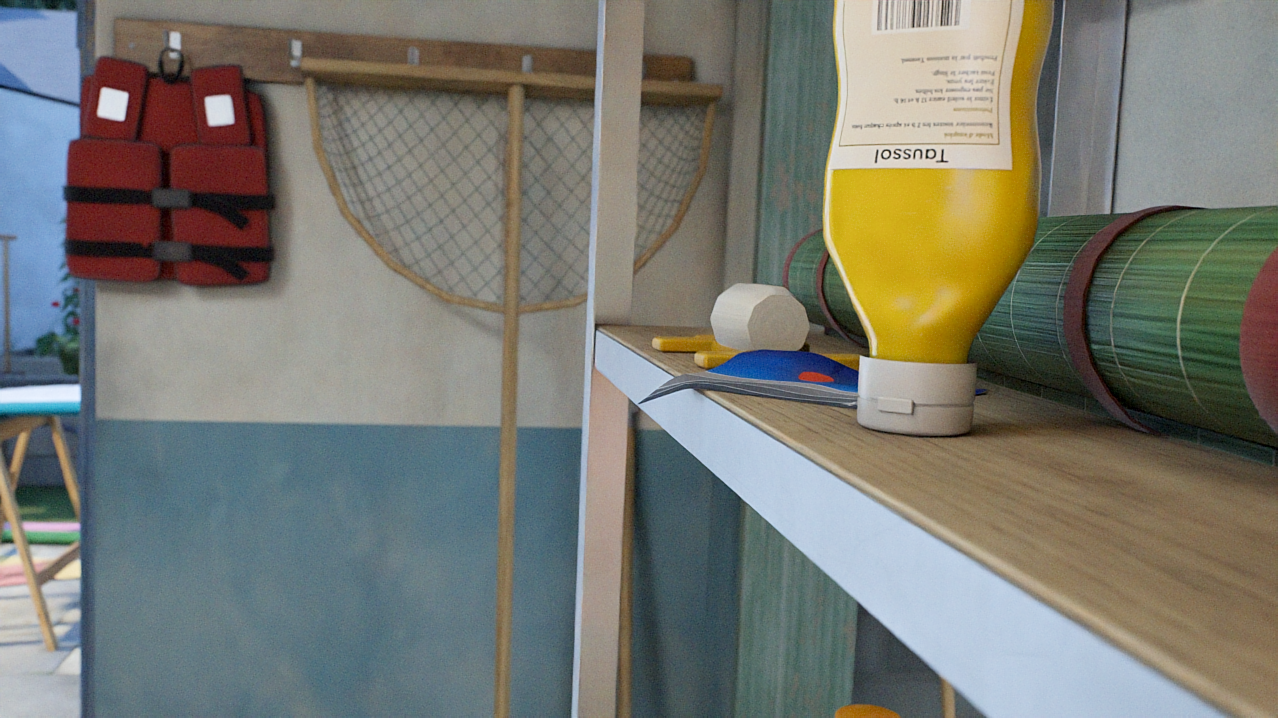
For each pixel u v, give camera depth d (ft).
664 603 7.497
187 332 6.888
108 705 7.025
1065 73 3.075
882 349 1.301
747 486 1.375
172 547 6.993
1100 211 3.054
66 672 12.768
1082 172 3.109
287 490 7.064
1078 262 1.387
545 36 7.040
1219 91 2.612
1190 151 2.709
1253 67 2.503
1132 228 1.349
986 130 1.223
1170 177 2.782
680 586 7.502
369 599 7.204
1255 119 2.492
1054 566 0.753
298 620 7.150
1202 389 1.148
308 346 7.002
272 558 7.090
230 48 6.714
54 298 38.894
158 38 6.650
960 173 1.232
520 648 7.380
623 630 7.143
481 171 7.059
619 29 2.886
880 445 1.213
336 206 6.949
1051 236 1.531
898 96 1.264
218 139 6.580
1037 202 1.252
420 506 7.197
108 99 6.458
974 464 1.122
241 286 6.910
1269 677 0.563
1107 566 0.759
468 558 7.274
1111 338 1.296
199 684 7.096
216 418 6.961
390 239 6.733
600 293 2.942
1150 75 2.873
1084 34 3.072
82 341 7.207
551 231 7.158
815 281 2.570
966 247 1.238
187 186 6.549
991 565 0.772
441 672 7.317
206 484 6.988
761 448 1.318
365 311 7.034
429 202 7.030
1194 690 0.561
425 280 6.649
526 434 7.254
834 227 1.322
